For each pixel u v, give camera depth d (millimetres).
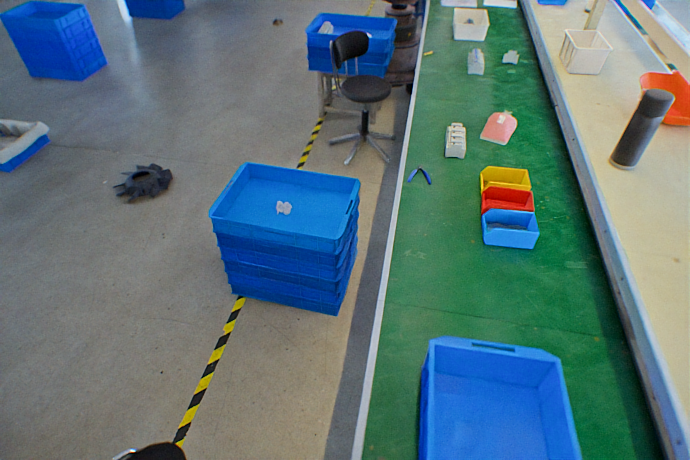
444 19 3014
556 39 1858
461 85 2291
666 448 974
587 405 1058
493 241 1437
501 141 1901
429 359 994
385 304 1280
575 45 1558
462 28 2690
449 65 2471
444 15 3073
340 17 3254
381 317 1245
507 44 2684
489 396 1064
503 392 1071
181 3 5357
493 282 1335
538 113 2073
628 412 1045
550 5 2179
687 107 1395
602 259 1392
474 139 1915
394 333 1208
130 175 2866
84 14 3938
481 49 2631
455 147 1778
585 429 1017
